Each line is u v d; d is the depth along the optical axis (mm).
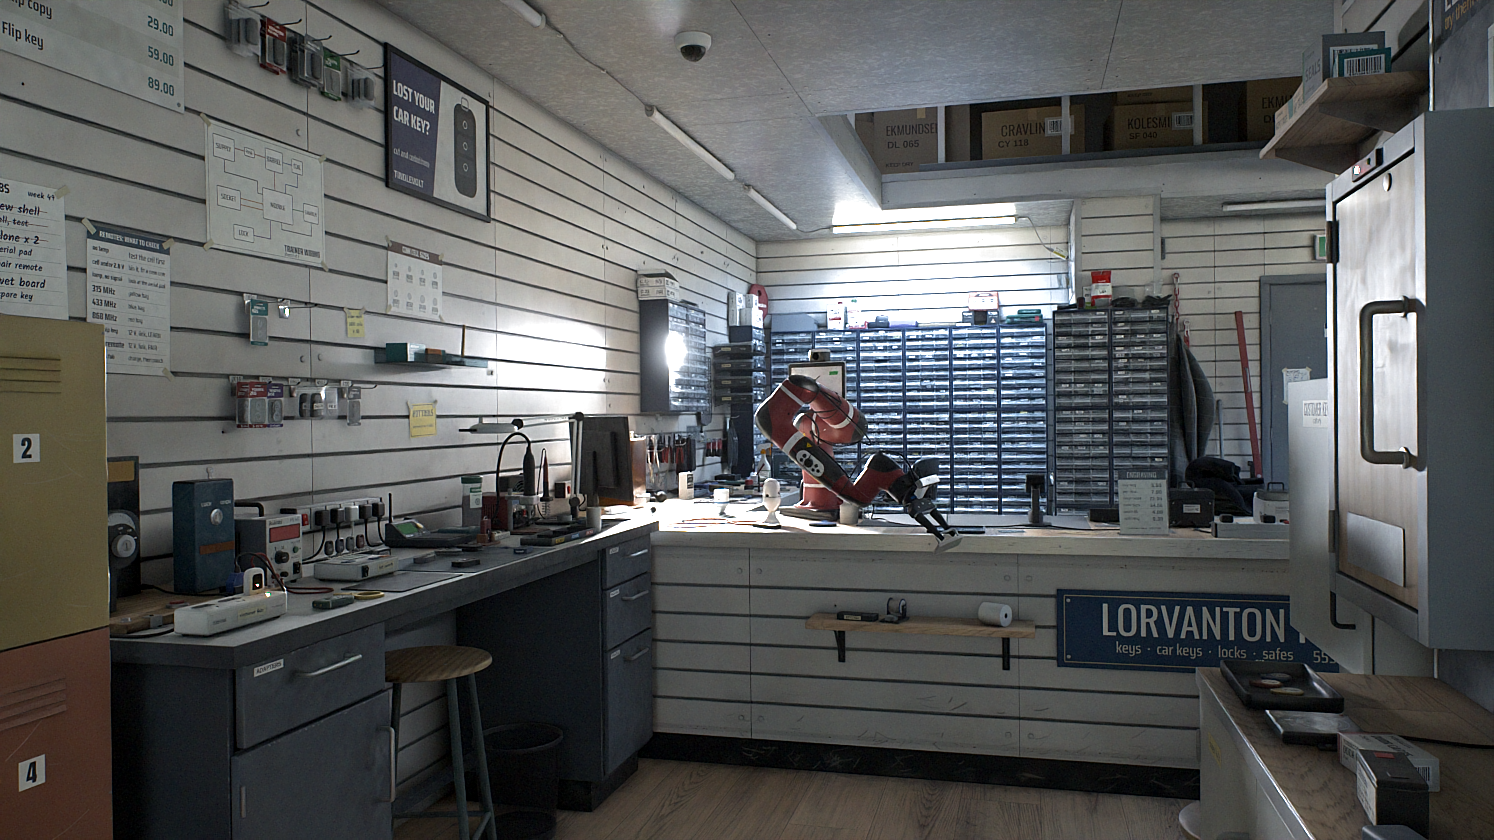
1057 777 3341
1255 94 5949
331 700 1911
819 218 6486
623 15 3159
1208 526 3497
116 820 1745
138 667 1730
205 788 1699
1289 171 5680
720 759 3625
